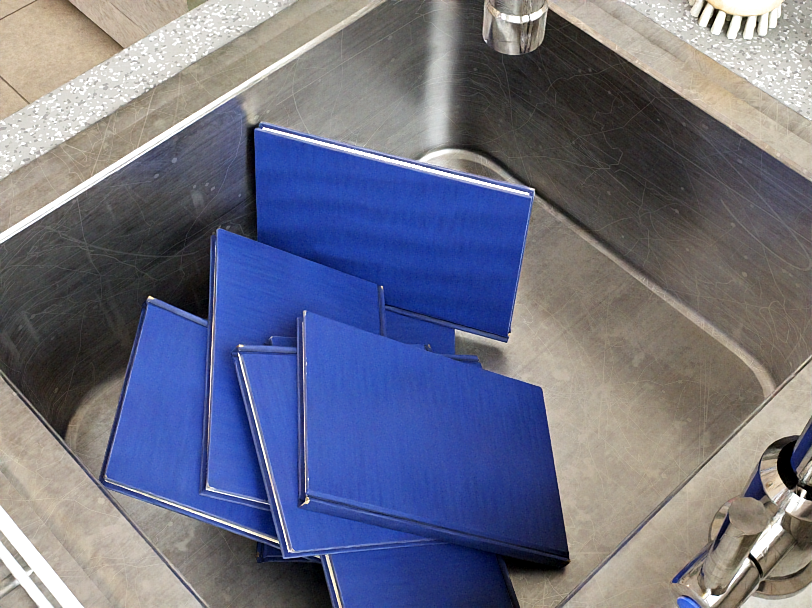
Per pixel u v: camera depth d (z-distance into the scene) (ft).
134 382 2.197
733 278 2.640
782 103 2.426
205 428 2.224
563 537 2.431
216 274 2.419
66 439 2.602
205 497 2.150
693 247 2.683
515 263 2.543
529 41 1.536
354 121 2.797
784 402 2.018
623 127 2.642
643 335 2.774
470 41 2.839
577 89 2.688
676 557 1.854
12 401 2.013
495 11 1.510
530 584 2.418
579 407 2.660
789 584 1.803
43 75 6.691
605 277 2.872
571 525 2.494
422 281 2.664
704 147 2.487
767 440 1.975
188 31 2.561
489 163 3.080
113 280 2.512
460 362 2.542
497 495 2.386
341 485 2.165
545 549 2.386
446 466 2.347
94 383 2.666
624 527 2.491
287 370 2.291
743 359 2.735
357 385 2.327
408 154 3.044
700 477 1.935
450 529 2.269
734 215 2.530
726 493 1.918
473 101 2.974
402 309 2.750
